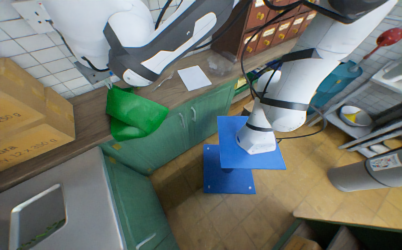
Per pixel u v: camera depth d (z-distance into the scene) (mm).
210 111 962
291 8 259
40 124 433
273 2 673
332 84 1197
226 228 1006
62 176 480
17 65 463
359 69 1185
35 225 398
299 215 1050
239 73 799
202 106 846
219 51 913
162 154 1014
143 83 269
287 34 969
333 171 1183
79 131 567
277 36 913
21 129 422
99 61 296
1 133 407
